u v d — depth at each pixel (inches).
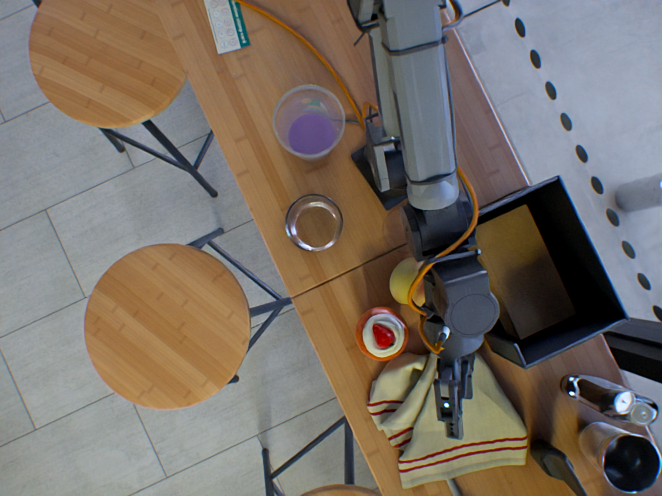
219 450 68.83
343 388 33.18
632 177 70.12
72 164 69.97
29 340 69.22
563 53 70.63
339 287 33.38
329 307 33.34
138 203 69.83
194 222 69.77
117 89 44.50
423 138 21.80
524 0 70.85
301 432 68.92
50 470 68.69
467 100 33.78
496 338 30.34
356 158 33.43
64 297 69.41
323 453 68.84
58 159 69.99
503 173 33.64
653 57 70.65
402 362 32.29
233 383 69.11
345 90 33.53
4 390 69.00
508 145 33.70
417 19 19.07
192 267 44.05
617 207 69.99
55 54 44.58
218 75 33.79
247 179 33.59
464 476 33.02
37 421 68.89
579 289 31.33
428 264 23.76
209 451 68.82
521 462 32.61
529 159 70.16
